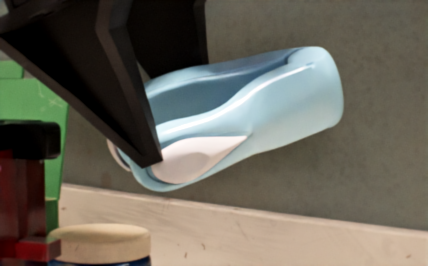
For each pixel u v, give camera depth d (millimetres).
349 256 556
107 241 515
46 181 591
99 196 697
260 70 407
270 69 408
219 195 642
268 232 595
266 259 597
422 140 538
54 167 588
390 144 552
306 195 594
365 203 566
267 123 398
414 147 542
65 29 374
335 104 408
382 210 558
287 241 586
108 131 380
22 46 370
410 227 546
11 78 621
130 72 367
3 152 446
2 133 445
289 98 399
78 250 513
